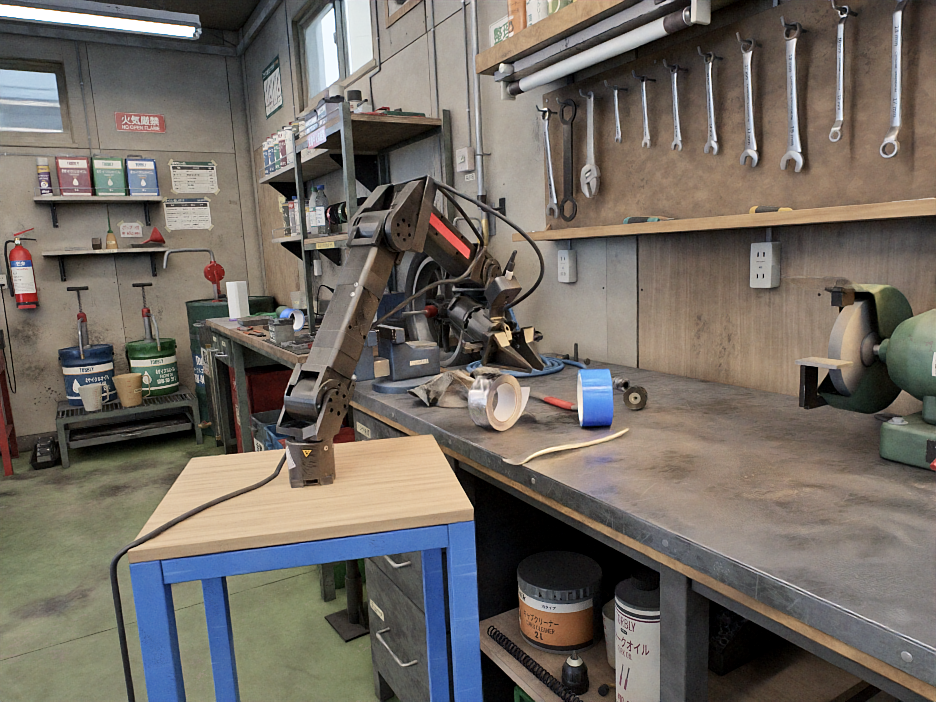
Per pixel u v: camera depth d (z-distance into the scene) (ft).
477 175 6.744
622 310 5.332
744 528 2.268
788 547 2.115
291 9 11.621
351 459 3.096
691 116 4.436
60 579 8.094
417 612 4.471
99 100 13.872
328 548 2.366
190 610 7.225
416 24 7.748
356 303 2.881
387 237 2.976
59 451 13.808
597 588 3.717
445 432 3.693
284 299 14.471
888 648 1.666
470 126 6.998
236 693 3.393
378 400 4.534
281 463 2.834
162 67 14.386
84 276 14.122
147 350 13.934
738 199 4.201
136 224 14.493
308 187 12.038
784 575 1.942
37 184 13.506
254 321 10.115
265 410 10.723
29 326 13.732
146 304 14.329
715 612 3.899
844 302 2.973
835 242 3.772
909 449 2.774
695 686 2.460
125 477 11.896
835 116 3.611
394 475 2.844
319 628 6.755
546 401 4.194
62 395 14.183
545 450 3.124
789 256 4.028
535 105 5.998
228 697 3.365
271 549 2.325
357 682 5.871
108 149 14.091
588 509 2.657
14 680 6.135
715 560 2.118
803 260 3.953
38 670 6.271
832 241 3.786
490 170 6.770
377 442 3.356
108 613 7.244
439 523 2.429
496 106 6.536
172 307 15.071
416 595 4.449
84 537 9.325
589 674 3.516
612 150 5.117
